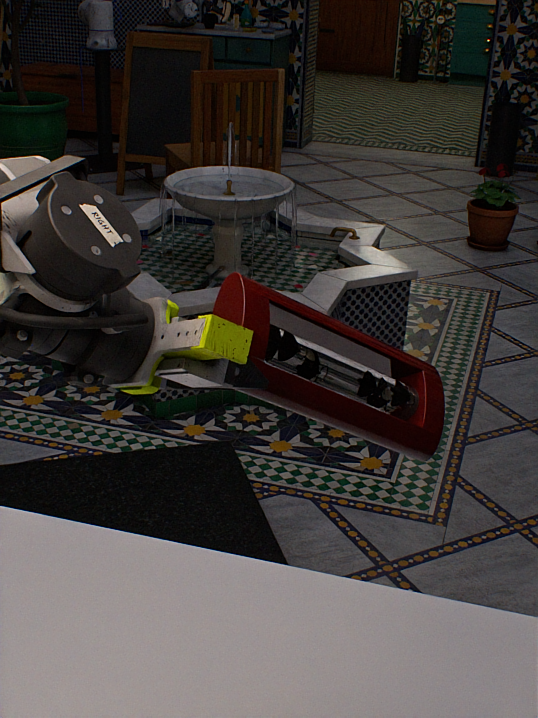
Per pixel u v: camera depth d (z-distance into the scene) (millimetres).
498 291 4451
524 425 3248
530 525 2700
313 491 2820
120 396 3334
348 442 3096
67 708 1005
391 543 2596
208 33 6558
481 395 3446
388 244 5052
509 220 4937
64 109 5774
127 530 2561
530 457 3051
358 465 2966
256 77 4422
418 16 10380
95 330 592
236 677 1056
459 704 1031
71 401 3286
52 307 550
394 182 6290
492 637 1131
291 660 1083
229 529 2579
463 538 2630
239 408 3284
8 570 1213
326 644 1110
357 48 10714
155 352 606
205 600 1173
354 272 3421
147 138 5634
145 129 5628
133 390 632
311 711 1014
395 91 9807
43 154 5729
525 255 4966
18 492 2713
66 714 998
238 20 6604
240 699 1026
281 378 689
